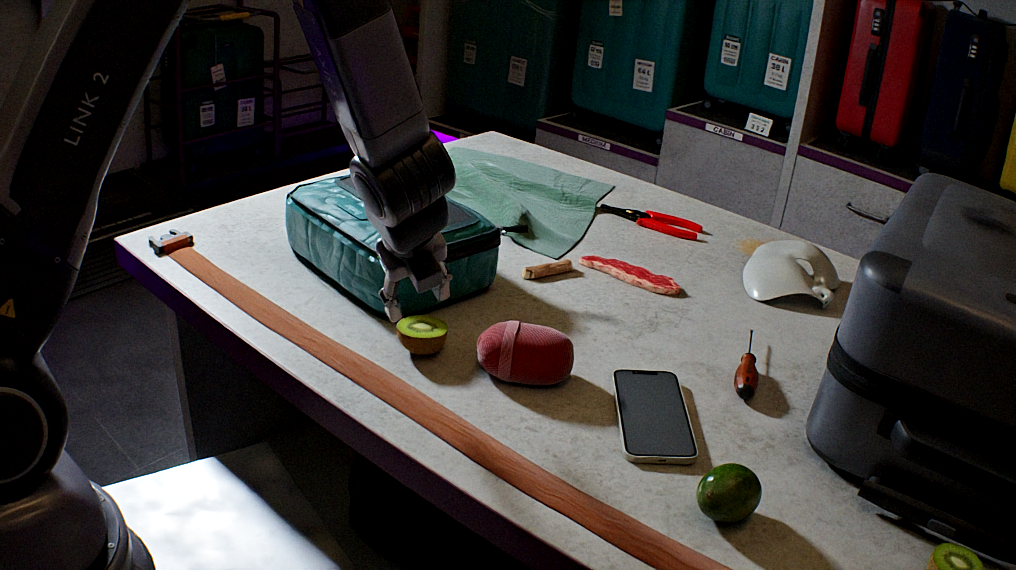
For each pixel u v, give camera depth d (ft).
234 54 8.615
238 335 2.695
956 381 1.864
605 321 3.021
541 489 2.102
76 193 1.165
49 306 1.194
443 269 2.294
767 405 2.567
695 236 3.822
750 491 1.950
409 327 2.657
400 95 1.636
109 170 8.801
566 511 2.036
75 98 1.113
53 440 1.243
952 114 6.183
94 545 1.389
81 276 6.421
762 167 7.520
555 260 3.482
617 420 2.443
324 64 1.575
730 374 2.735
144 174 8.565
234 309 2.847
